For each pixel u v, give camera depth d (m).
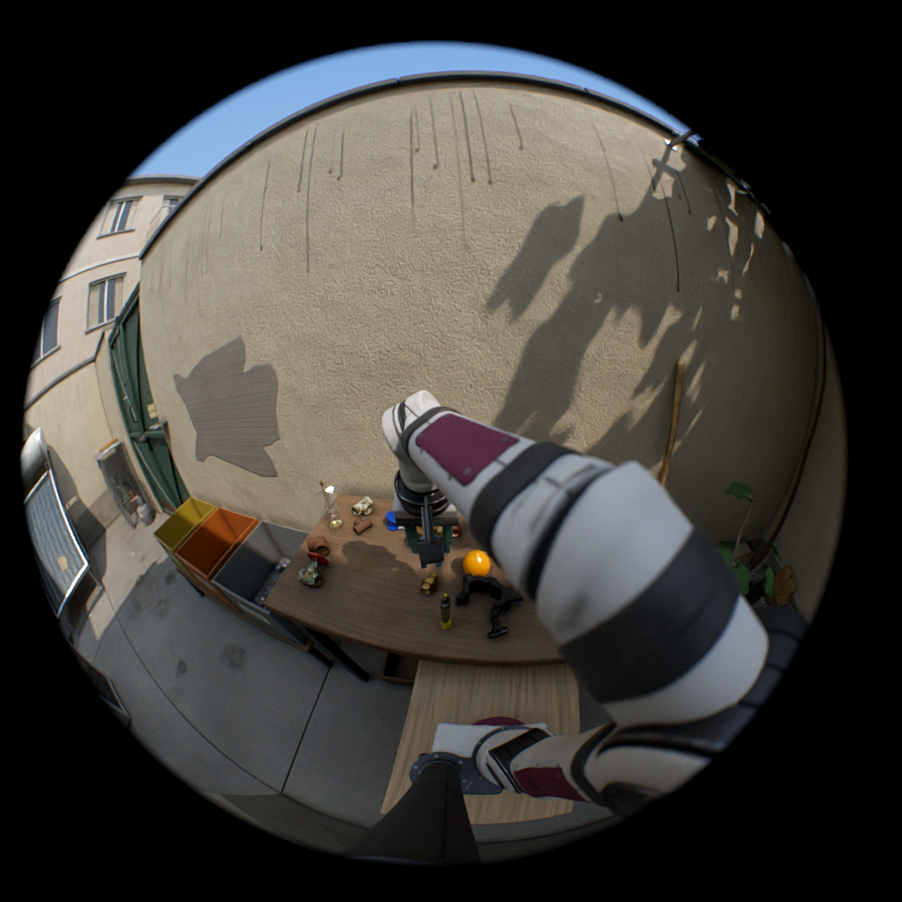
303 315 0.580
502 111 0.184
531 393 0.593
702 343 0.396
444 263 0.476
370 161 0.332
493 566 0.558
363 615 0.452
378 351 0.606
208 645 0.791
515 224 0.398
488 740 0.197
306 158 0.308
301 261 0.500
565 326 0.497
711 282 0.290
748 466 0.489
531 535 0.064
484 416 0.645
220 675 0.657
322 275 0.519
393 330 0.574
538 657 0.347
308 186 0.371
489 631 0.413
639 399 0.533
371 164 0.338
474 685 0.418
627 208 0.287
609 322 0.464
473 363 0.584
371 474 0.799
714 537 0.682
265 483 0.935
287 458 0.838
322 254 0.488
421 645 0.395
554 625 0.055
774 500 0.479
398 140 0.288
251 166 0.284
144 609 0.753
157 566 1.155
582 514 0.052
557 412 0.603
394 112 0.214
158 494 1.669
